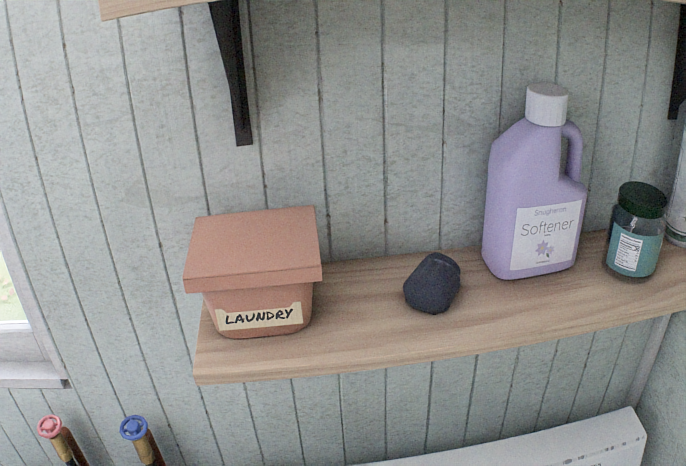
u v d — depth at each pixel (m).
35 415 0.919
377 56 0.675
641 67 0.714
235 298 0.637
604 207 0.828
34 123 0.653
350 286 0.762
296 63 0.668
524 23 0.670
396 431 1.025
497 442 0.931
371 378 0.943
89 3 0.591
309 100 0.694
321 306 0.729
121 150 0.692
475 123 0.734
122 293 0.804
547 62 0.700
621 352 1.010
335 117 0.709
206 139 0.702
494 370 0.974
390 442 1.040
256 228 0.684
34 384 0.879
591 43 0.691
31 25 0.588
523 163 0.661
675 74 0.720
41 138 0.665
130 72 0.643
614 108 0.744
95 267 0.774
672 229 0.792
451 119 0.728
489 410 1.031
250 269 0.612
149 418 0.942
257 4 0.626
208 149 0.709
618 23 0.678
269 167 0.732
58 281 0.778
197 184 0.731
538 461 0.883
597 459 0.883
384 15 0.651
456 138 0.742
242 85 0.669
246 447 1.004
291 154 0.727
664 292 0.700
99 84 0.644
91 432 0.952
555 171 0.674
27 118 0.651
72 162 0.689
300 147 0.723
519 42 0.683
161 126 0.684
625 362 1.029
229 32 0.595
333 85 0.688
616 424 0.924
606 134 0.764
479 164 0.765
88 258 0.765
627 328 0.979
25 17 0.581
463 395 0.997
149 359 0.871
